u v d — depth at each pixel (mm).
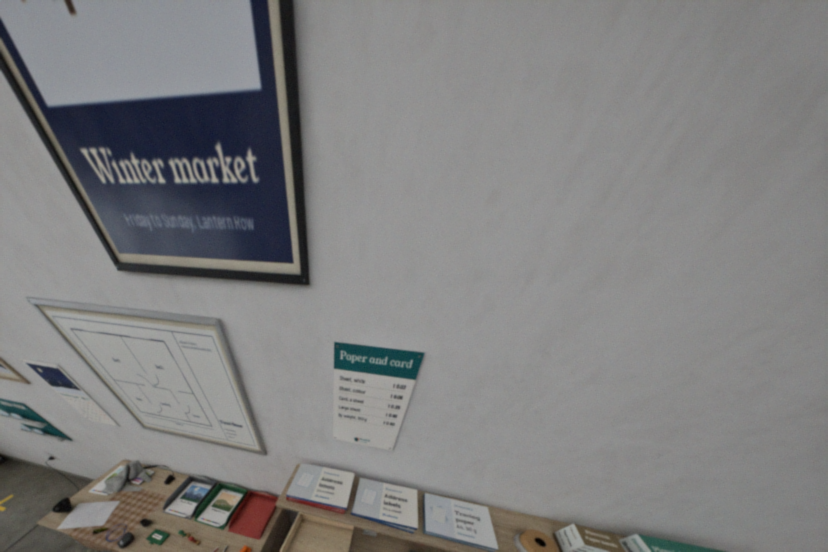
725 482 660
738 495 680
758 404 505
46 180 539
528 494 914
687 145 312
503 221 404
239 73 357
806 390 467
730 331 433
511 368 581
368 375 694
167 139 431
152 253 592
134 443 1551
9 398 1532
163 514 1468
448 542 898
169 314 707
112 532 1368
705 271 388
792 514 681
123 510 1479
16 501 2478
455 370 622
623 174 341
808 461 563
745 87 277
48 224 613
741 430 551
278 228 487
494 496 978
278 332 673
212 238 532
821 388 459
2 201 600
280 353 725
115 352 910
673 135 310
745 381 481
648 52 276
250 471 1410
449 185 390
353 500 1031
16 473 2762
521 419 679
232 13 322
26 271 743
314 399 833
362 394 752
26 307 864
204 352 792
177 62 364
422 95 335
